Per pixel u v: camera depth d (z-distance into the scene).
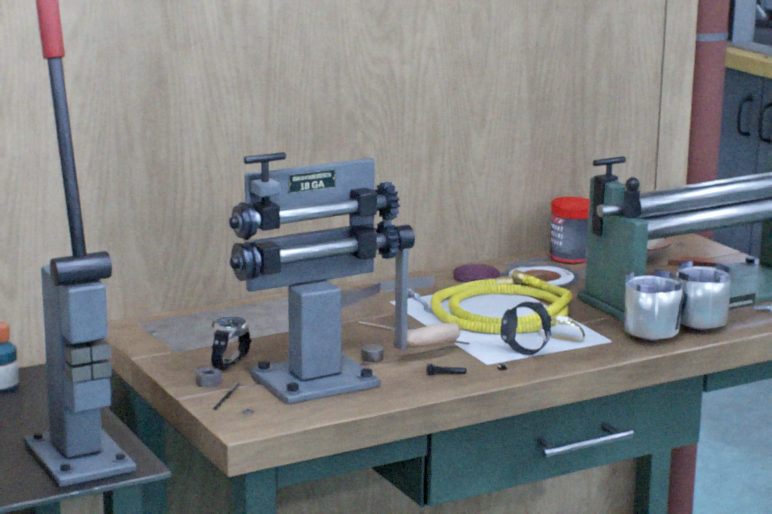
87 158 2.390
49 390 2.114
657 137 2.896
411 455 2.236
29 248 2.384
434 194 2.697
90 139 2.385
